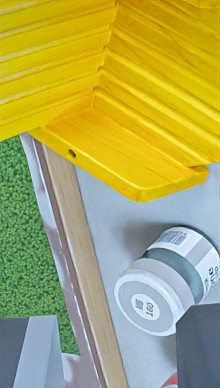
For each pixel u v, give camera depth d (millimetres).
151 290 336
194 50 302
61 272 398
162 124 331
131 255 398
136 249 393
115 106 341
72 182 387
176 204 361
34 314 407
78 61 320
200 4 258
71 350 425
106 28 318
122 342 442
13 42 286
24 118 323
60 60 314
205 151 325
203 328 85
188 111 319
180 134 328
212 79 304
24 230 384
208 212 352
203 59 301
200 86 309
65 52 310
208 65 301
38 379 76
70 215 390
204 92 309
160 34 307
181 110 321
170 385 369
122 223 389
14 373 77
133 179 324
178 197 358
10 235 383
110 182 328
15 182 371
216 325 86
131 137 341
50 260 395
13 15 276
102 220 397
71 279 398
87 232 403
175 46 306
